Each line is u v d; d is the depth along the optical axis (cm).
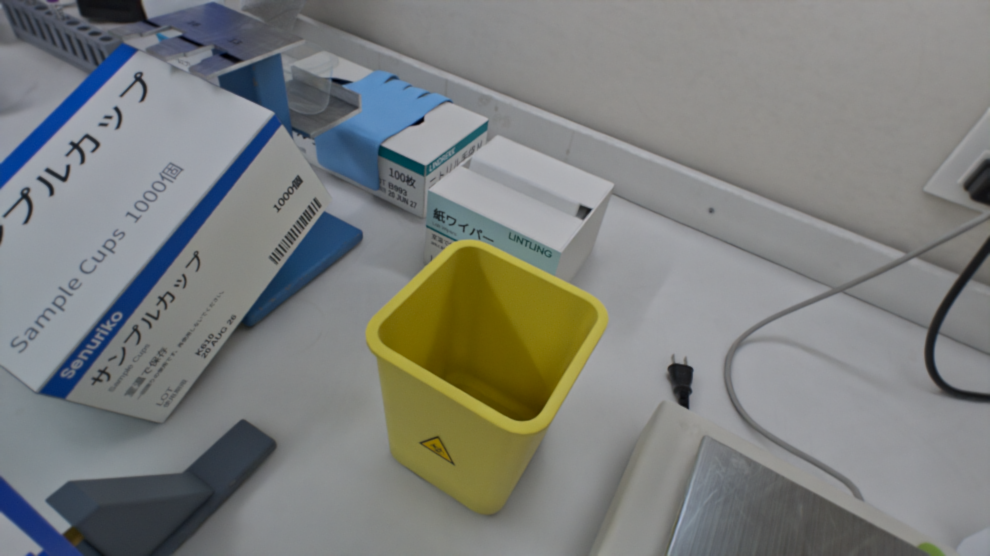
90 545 28.3
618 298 51.5
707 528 29.2
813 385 47.0
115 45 62.9
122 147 33.7
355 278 49.0
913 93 45.6
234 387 39.8
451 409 27.9
